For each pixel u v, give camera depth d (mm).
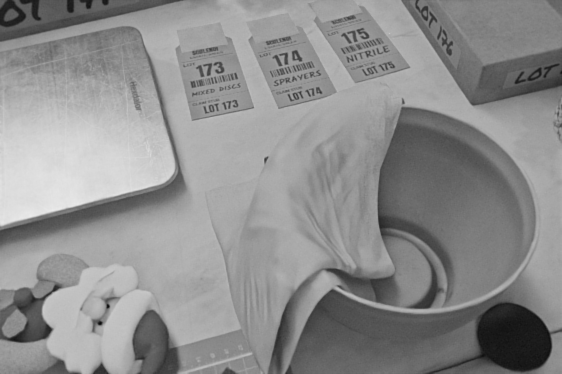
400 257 455
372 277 402
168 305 454
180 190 520
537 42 618
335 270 381
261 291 360
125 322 398
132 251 484
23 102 557
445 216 458
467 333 433
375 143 419
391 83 593
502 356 418
